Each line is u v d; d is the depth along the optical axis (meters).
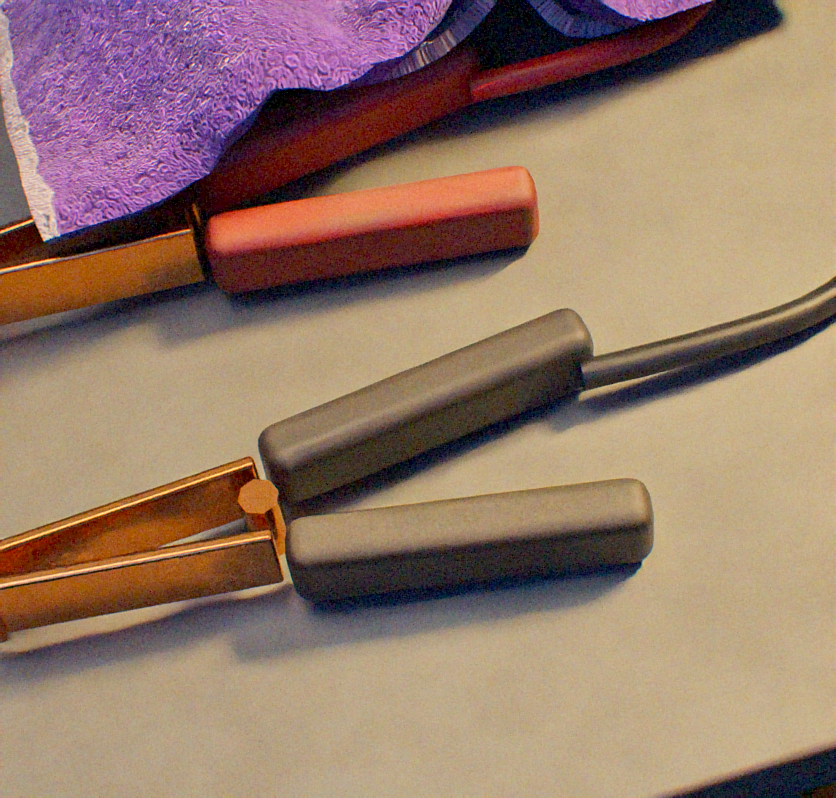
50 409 0.468
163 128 0.457
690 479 0.437
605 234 0.472
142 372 0.470
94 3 0.485
